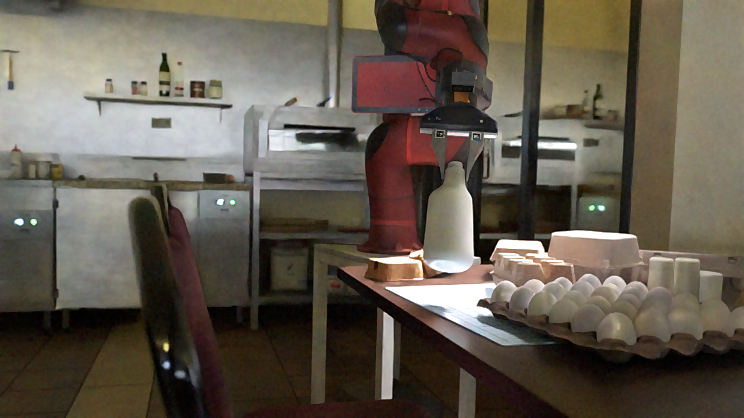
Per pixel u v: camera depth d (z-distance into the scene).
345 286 4.624
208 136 4.697
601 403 0.648
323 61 4.873
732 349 0.877
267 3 4.745
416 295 1.205
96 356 3.445
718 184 2.136
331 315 4.605
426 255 1.090
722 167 2.135
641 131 2.239
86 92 4.267
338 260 1.915
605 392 0.682
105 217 3.860
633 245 1.309
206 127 4.689
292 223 4.227
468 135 1.212
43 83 4.398
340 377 3.191
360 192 5.022
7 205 3.721
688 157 2.099
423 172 4.339
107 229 3.868
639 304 0.912
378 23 1.324
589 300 0.902
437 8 1.627
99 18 4.459
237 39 4.703
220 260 4.049
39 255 3.782
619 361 0.782
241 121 4.750
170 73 4.601
